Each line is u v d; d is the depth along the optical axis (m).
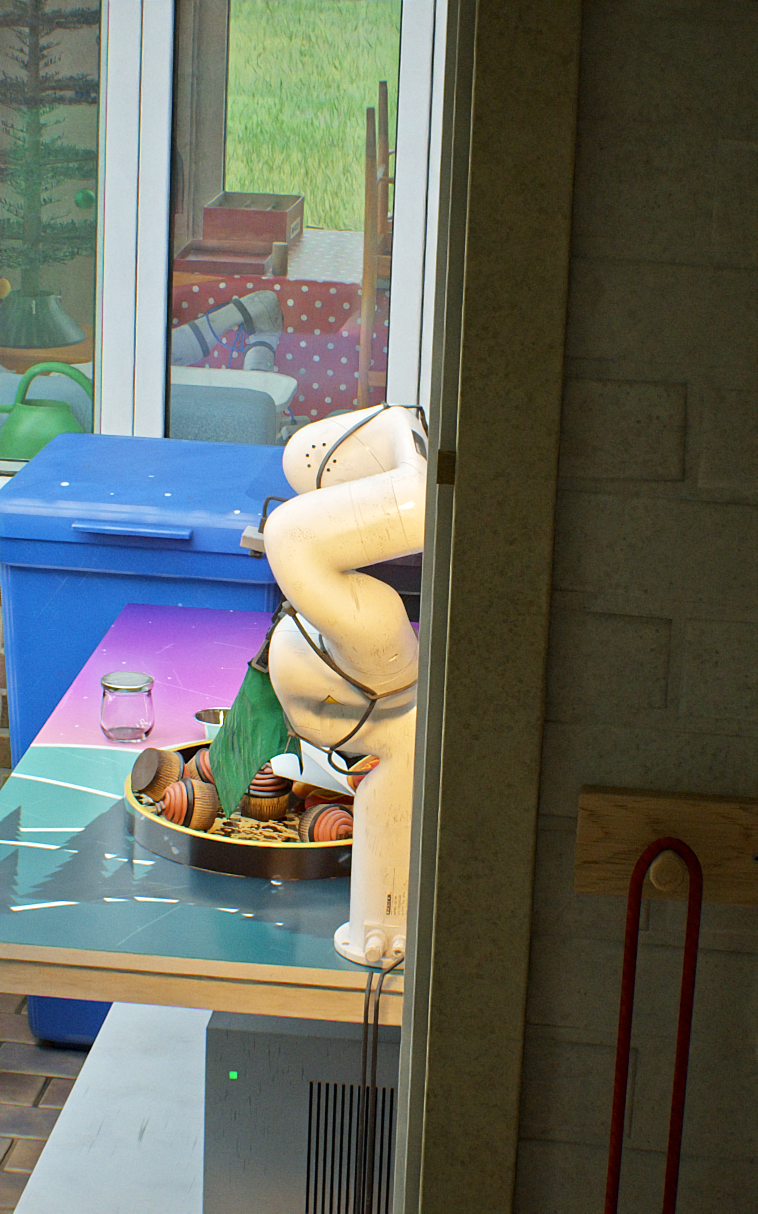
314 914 3.272
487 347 1.797
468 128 1.776
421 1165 1.960
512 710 1.860
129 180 4.986
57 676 4.554
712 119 1.759
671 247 1.785
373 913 3.140
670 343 1.799
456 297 1.807
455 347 1.815
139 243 5.007
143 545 4.438
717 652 1.851
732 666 1.852
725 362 1.798
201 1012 4.415
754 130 1.759
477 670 1.855
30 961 3.175
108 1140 3.998
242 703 3.411
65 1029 4.770
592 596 1.853
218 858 3.374
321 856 3.366
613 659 1.861
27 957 3.163
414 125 4.891
